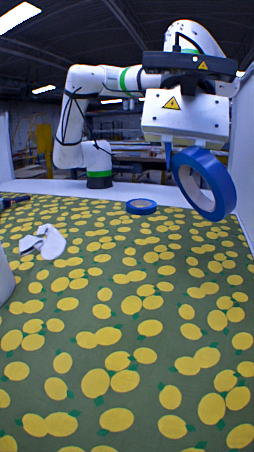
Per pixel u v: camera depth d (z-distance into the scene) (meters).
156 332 0.268
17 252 0.464
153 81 0.484
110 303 0.325
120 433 0.127
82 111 0.654
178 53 0.181
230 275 0.378
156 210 0.715
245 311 0.285
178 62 0.186
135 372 0.207
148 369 0.210
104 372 0.206
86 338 0.257
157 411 0.153
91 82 0.551
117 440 0.119
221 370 0.195
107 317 0.296
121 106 15.638
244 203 0.613
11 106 7.911
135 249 0.485
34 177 2.188
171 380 0.192
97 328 0.275
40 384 0.178
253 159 0.528
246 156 0.608
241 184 0.670
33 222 0.634
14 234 0.554
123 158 1.967
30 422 0.124
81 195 0.904
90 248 0.490
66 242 0.511
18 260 0.432
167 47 0.258
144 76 0.495
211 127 0.248
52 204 0.798
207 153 0.221
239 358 0.206
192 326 0.273
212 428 0.121
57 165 0.866
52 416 0.139
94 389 0.182
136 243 0.511
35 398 0.157
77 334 0.262
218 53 0.267
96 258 0.451
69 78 0.528
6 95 7.305
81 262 0.436
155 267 0.419
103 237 0.542
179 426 0.132
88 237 0.542
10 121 8.161
